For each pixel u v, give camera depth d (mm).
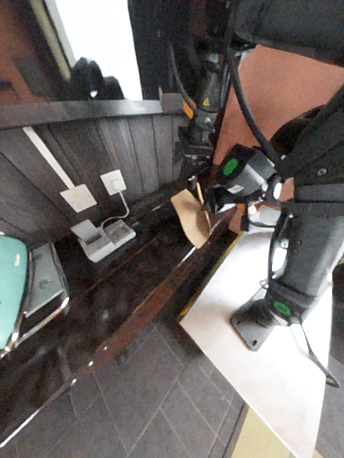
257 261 376
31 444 483
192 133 242
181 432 513
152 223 471
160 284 310
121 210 537
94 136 343
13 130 236
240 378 211
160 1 229
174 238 415
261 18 98
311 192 114
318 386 195
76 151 331
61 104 220
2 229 303
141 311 405
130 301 283
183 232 433
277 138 169
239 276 345
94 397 593
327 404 532
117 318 260
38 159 286
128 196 551
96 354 228
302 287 155
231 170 172
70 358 216
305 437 159
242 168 155
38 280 215
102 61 225
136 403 579
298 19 81
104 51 219
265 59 510
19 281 189
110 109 278
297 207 124
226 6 118
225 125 779
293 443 157
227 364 225
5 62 156
